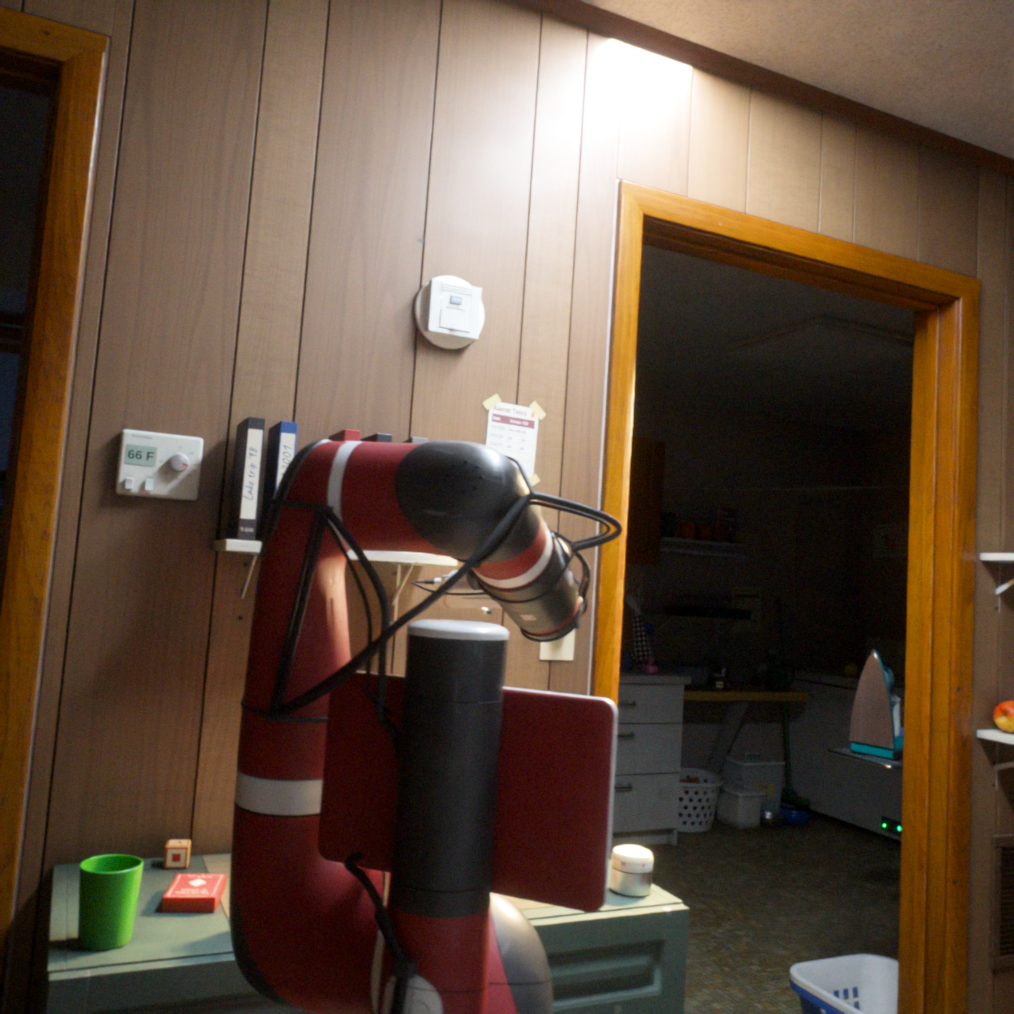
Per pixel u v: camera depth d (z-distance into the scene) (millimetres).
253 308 1516
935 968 2114
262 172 1534
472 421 1672
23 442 1356
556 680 1716
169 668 1431
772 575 5808
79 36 1413
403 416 1617
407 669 728
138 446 1412
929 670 2193
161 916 1179
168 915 1184
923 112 2123
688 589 5530
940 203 2227
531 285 1739
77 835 1365
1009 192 2337
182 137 1483
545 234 1758
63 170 1396
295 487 841
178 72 1485
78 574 1384
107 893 1067
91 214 1422
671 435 5538
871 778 5134
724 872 4294
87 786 1374
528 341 1730
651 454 5096
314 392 1552
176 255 1469
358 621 1563
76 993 1003
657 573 5442
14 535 1344
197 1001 1056
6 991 1319
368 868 776
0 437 3454
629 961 1300
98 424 1407
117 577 1407
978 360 2254
